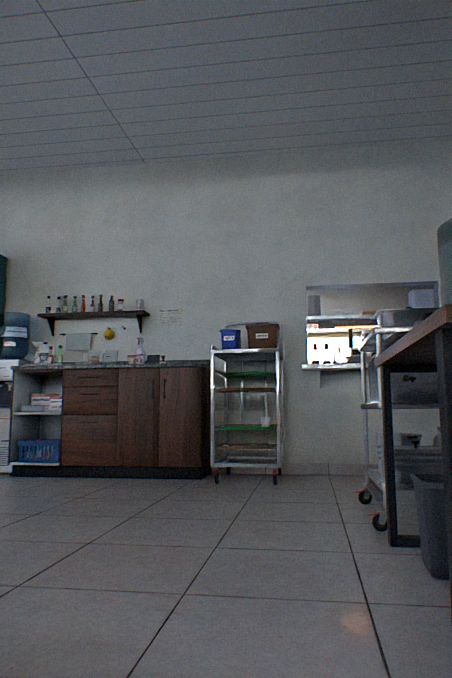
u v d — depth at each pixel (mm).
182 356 4603
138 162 4888
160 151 4685
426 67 3548
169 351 4627
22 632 1255
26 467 4226
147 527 2376
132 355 4474
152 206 4842
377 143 4560
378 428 4275
